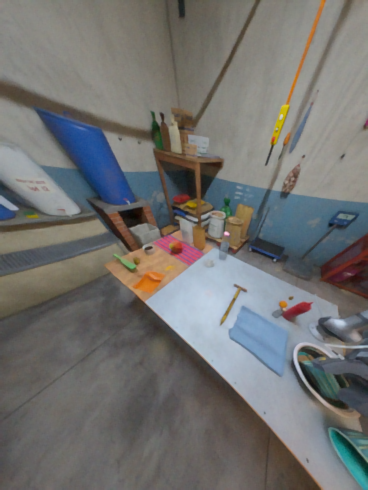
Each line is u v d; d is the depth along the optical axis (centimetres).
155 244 105.9
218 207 279.9
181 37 180.7
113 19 152.6
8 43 124.2
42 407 96.7
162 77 190.5
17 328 128.5
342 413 40.9
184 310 65.6
